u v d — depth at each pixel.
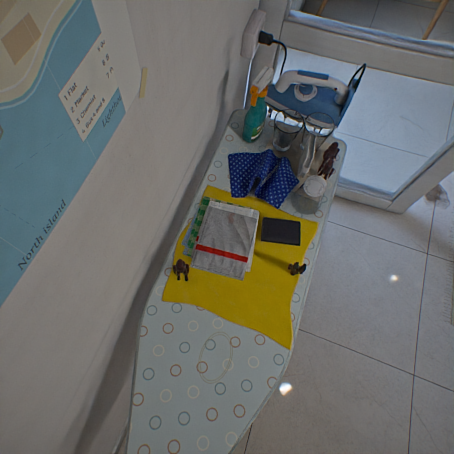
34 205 0.406
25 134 0.358
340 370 1.663
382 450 1.555
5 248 0.388
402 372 1.679
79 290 0.596
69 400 0.748
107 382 0.978
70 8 0.365
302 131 1.126
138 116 0.582
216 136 1.226
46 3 0.336
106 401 1.044
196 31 0.715
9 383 0.503
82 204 0.505
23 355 0.508
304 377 1.640
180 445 0.770
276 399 1.598
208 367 0.831
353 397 1.623
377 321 1.763
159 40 0.571
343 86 1.051
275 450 1.526
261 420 1.563
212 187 1.024
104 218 0.588
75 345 0.668
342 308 1.777
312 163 1.077
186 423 0.786
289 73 1.065
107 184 0.556
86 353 0.739
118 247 0.693
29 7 0.320
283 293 0.910
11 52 0.315
